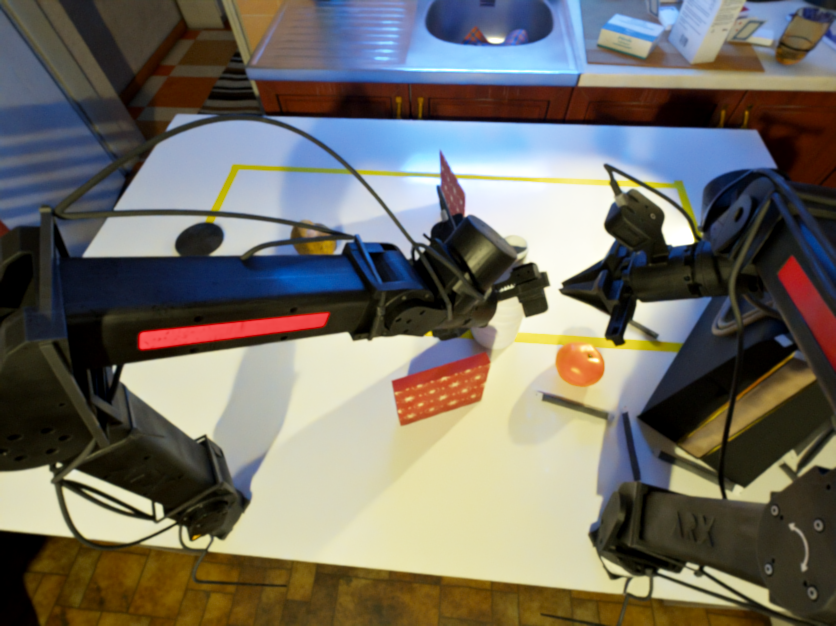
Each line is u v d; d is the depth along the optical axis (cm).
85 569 121.9
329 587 117.9
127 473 34.3
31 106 160.3
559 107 108.2
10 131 150.7
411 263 41.6
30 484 59.0
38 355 20.2
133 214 26.2
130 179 213.6
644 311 71.4
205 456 45.3
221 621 114.4
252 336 29.5
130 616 115.6
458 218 49.2
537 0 122.0
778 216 30.6
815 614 19.2
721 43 95.1
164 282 25.4
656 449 58.6
